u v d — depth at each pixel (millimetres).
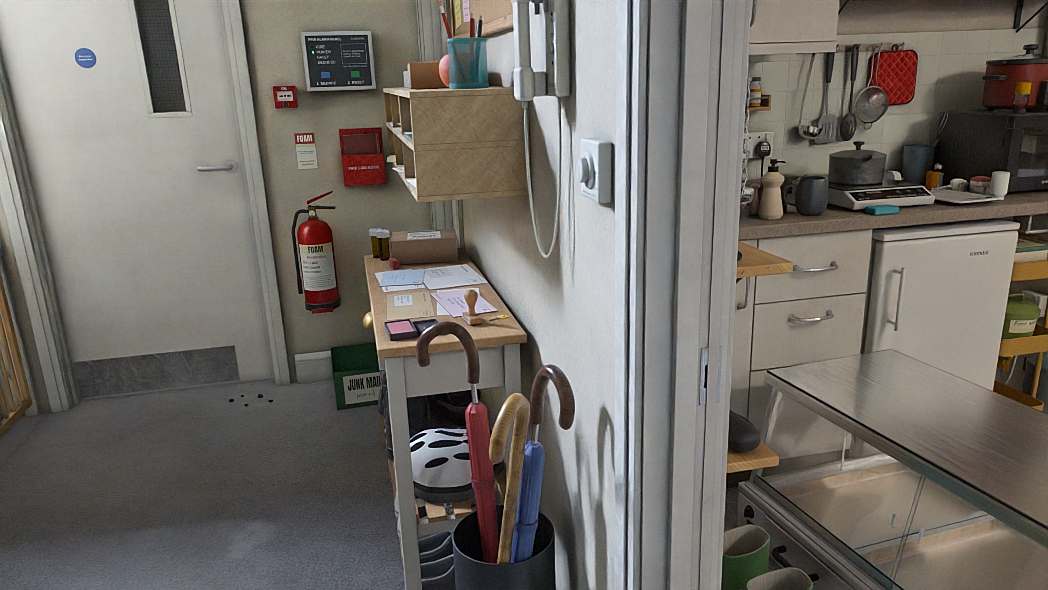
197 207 3261
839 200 2355
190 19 3060
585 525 1385
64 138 3075
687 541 1089
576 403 1363
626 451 1074
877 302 2320
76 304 3258
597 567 1333
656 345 1003
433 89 1619
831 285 2290
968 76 2778
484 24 1796
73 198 3143
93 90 3052
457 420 2101
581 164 1074
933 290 2350
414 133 1455
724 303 1009
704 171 937
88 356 3328
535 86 1242
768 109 2555
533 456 1307
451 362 1628
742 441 1277
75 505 2538
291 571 2152
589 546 1372
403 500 1685
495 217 1964
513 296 1832
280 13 3063
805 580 1491
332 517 2410
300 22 3088
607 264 1119
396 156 2044
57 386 3252
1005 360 2908
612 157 1053
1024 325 2569
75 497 2588
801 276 2258
